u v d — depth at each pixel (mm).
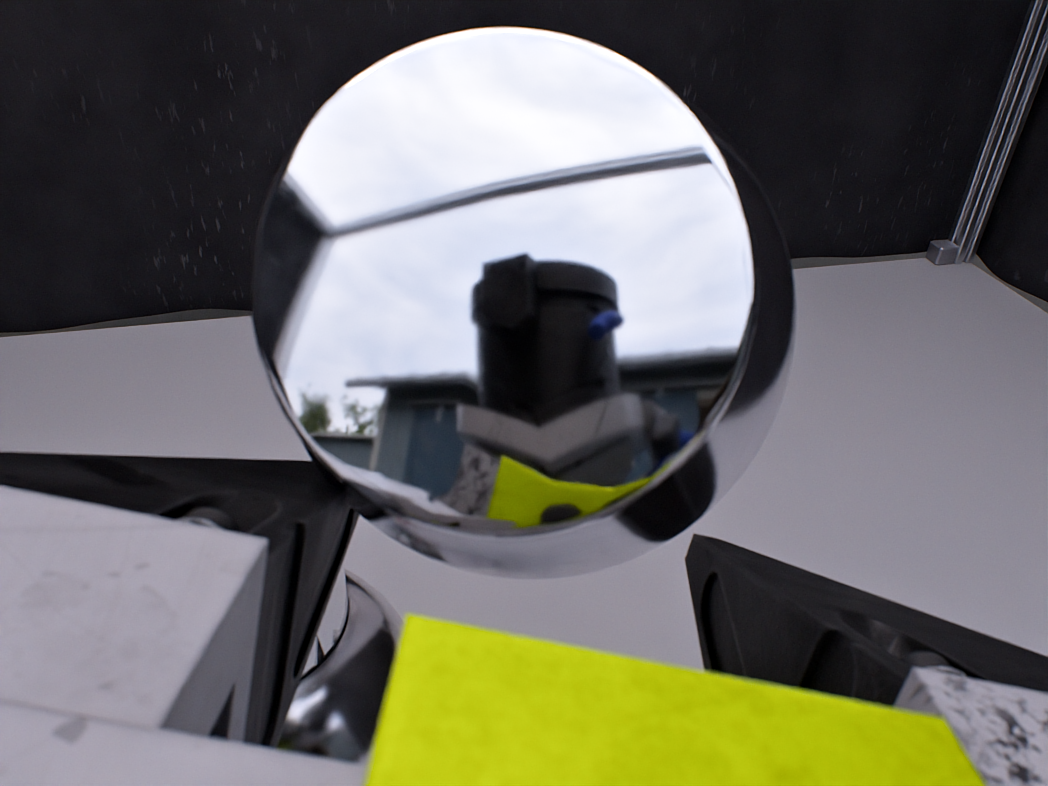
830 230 765
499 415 64
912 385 605
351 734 163
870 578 448
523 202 63
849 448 541
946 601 436
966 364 631
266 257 65
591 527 91
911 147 727
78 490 72
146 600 54
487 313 64
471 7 574
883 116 707
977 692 65
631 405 63
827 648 83
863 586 443
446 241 64
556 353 64
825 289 726
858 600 102
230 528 71
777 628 93
